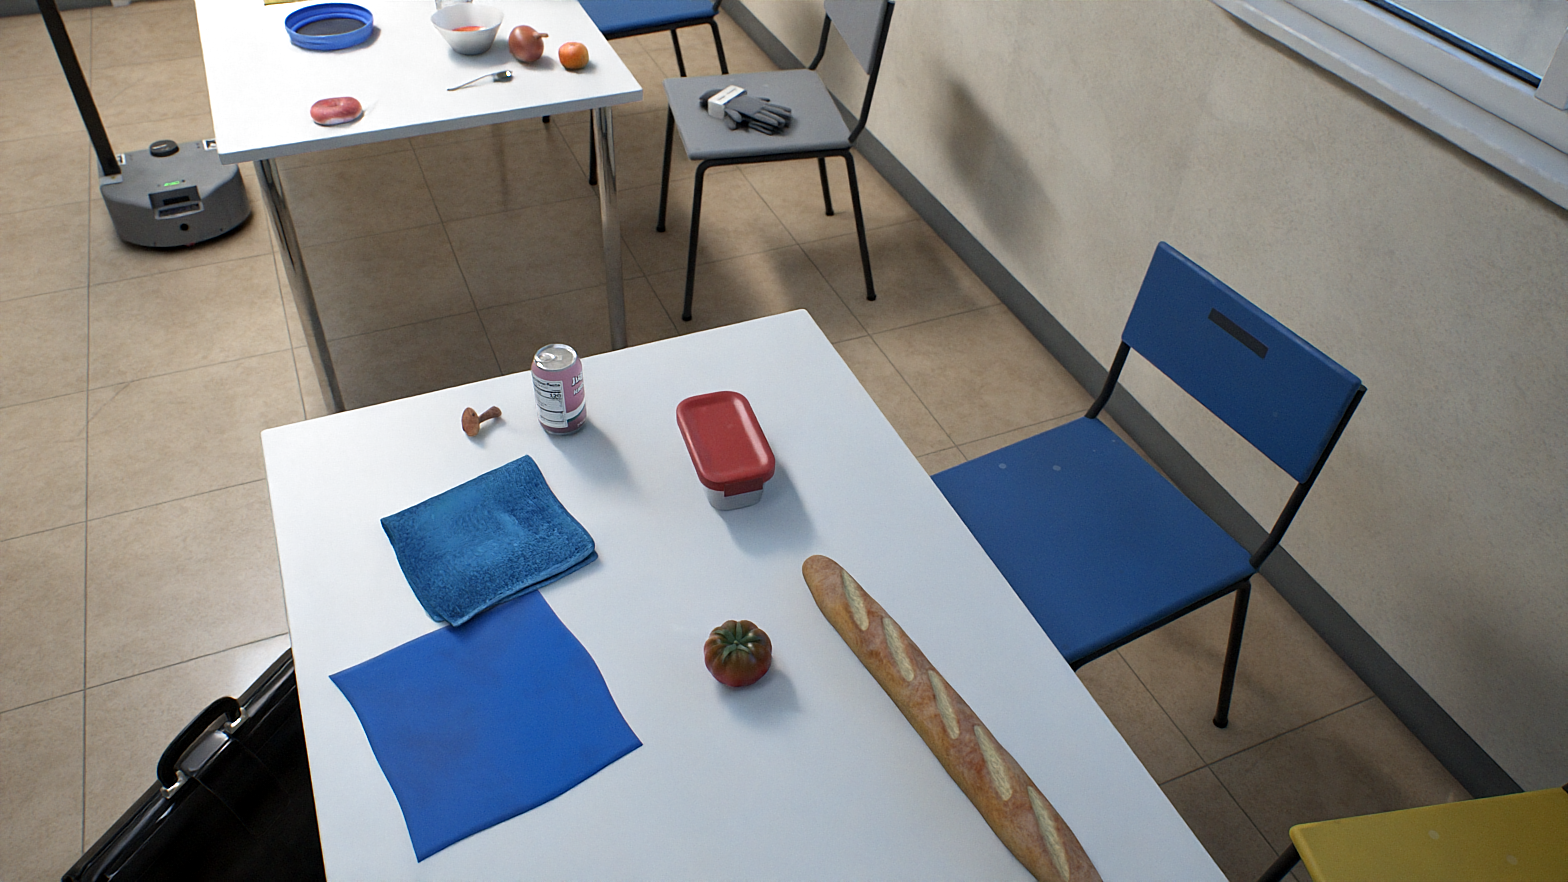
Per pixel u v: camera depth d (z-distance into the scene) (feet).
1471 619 6.444
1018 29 9.034
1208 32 7.202
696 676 4.243
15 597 7.398
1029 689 4.257
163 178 10.235
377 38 8.175
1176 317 6.092
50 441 8.469
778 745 4.040
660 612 4.457
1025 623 4.486
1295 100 6.704
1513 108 5.602
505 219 10.929
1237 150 7.216
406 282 10.114
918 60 10.569
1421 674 6.868
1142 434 8.809
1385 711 7.150
